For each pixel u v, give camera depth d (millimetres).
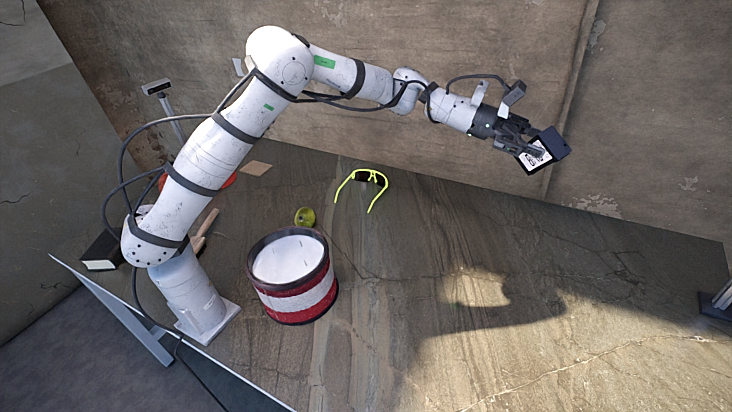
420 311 848
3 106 1574
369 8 1221
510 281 891
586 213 1052
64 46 1817
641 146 1192
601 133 1218
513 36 1089
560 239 983
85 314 1871
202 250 1063
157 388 1530
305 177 1331
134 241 633
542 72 1113
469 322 814
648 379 688
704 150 1119
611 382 690
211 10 1518
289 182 1315
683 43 988
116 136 2018
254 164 1428
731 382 671
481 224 1056
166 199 621
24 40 1589
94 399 1518
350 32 1304
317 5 1293
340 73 688
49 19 1744
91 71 1945
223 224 1162
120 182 622
